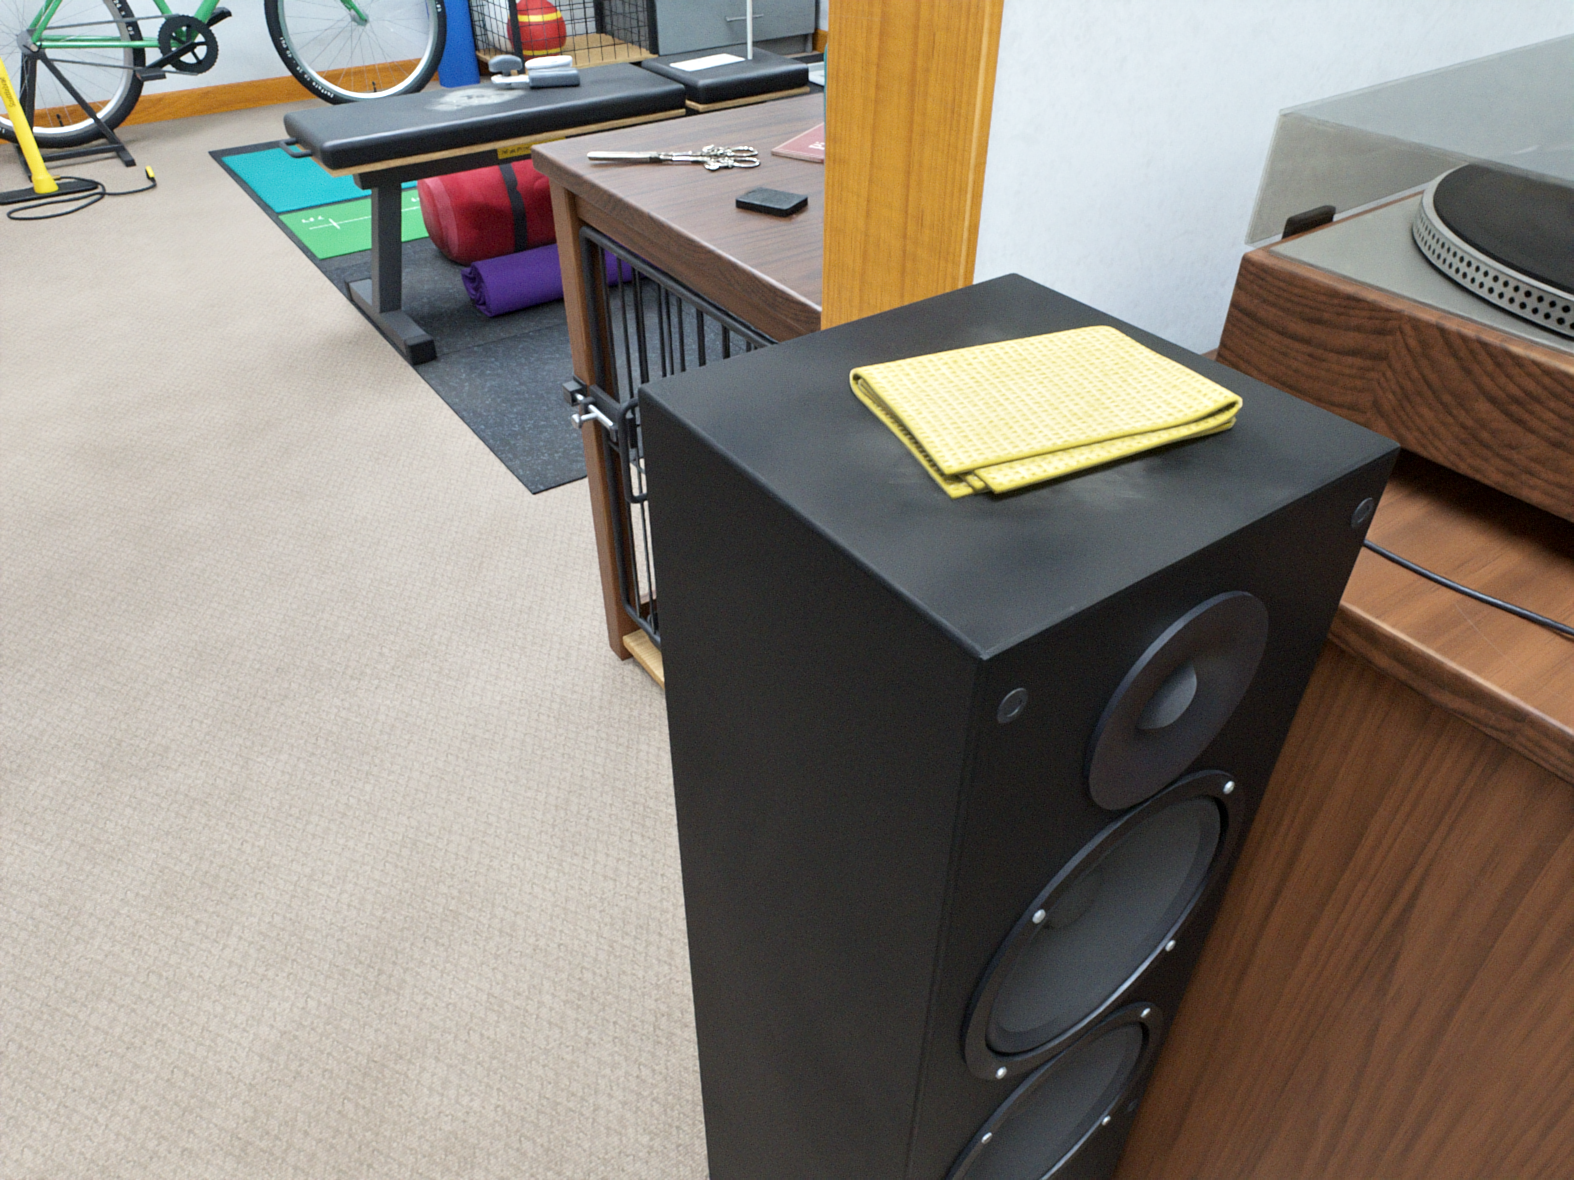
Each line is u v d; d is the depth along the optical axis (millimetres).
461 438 2058
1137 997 580
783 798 472
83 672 1541
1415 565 528
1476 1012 544
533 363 2294
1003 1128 633
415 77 3877
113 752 1419
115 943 1194
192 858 1285
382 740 1437
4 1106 1051
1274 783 600
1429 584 522
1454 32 768
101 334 2418
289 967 1171
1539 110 898
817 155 1112
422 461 1993
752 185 1052
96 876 1264
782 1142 664
